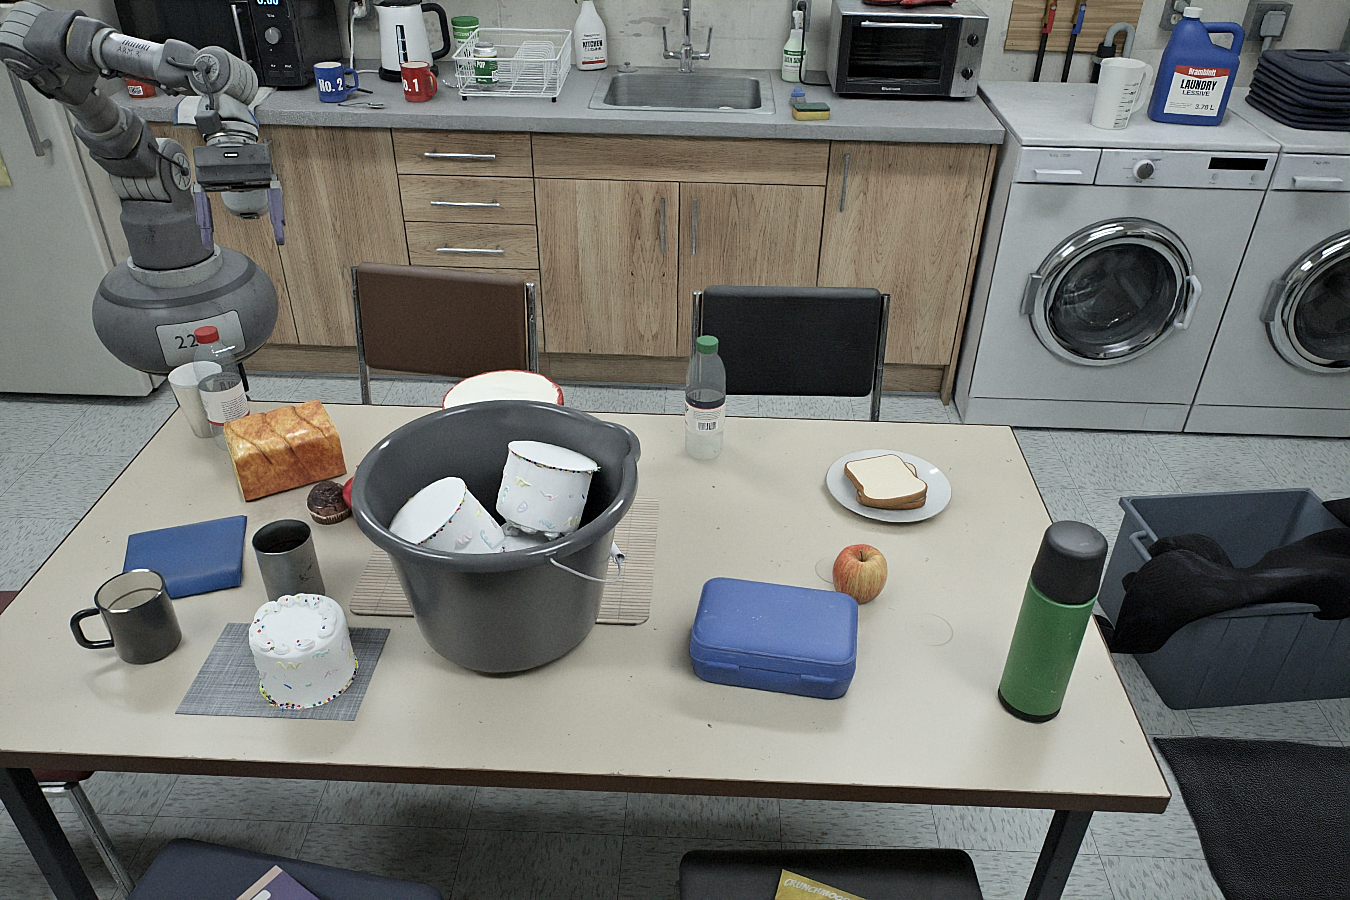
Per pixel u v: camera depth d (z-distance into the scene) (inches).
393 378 134.56
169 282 74.38
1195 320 117.03
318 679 48.65
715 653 49.52
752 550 59.81
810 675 49.08
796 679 49.50
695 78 126.84
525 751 47.30
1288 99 111.07
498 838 76.97
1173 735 86.37
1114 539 108.55
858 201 116.35
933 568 58.73
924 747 47.88
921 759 47.29
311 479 64.05
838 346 83.29
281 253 122.48
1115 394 122.84
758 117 112.06
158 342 74.37
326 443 63.31
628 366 132.41
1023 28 126.24
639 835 77.39
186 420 70.61
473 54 114.46
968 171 113.97
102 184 115.63
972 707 49.99
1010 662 48.72
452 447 54.31
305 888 51.24
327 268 123.37
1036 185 108.90
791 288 81.68
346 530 60.75
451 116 111.03
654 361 131.85
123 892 65.01
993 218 115.75
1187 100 109.44
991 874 75.13
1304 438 125.94
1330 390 121.49
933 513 62.07
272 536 54.61
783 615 50.97
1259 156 106.20
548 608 47.88
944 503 62.96
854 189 115.59
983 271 119.22
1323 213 109.50
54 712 48.77
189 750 47.03
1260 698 88.83
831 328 82.62
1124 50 125.83
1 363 124.36
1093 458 121.45
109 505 62.40
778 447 69.01
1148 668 91.40
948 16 113.53
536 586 46.39
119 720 48.43
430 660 52.02
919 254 119.67
